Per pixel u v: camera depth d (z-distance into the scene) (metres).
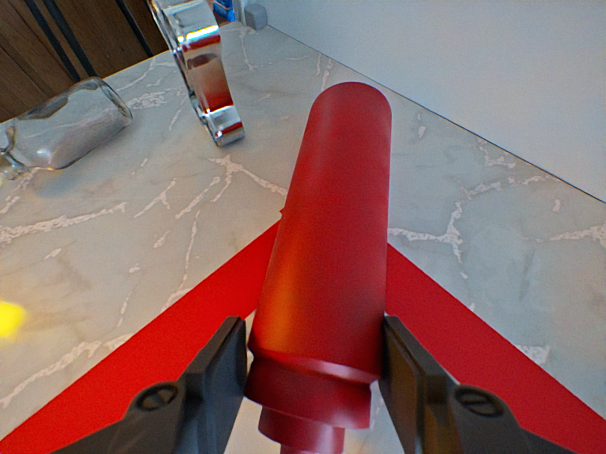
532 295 0.142
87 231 0.173
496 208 0.169
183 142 0.211
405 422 0.075
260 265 0.156
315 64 0.259
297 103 0.230
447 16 0.171
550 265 0.149
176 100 0.239
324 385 0.081
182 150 0.206
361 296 0.094
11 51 0.894
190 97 0.209
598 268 0.147
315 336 0.085
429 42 0.188
